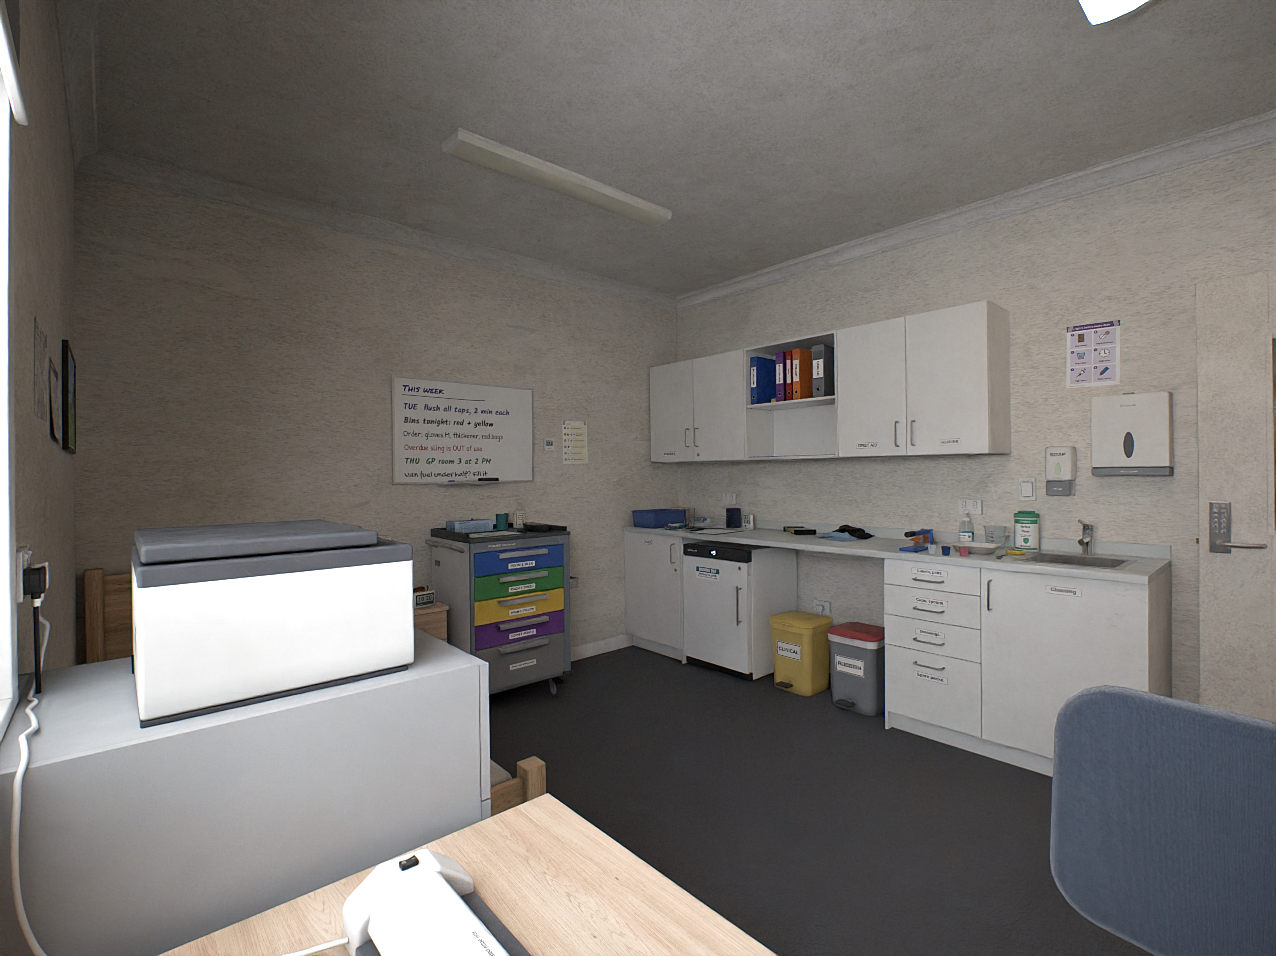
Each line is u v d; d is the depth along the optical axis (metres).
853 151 2.607
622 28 1.866
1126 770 0.852
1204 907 0.779
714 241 3.627
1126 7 1.714
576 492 4.214
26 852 0.658
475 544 3.117
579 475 4.233
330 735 0.870
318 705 0.860
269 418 2.972
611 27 1.861
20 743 0.688
